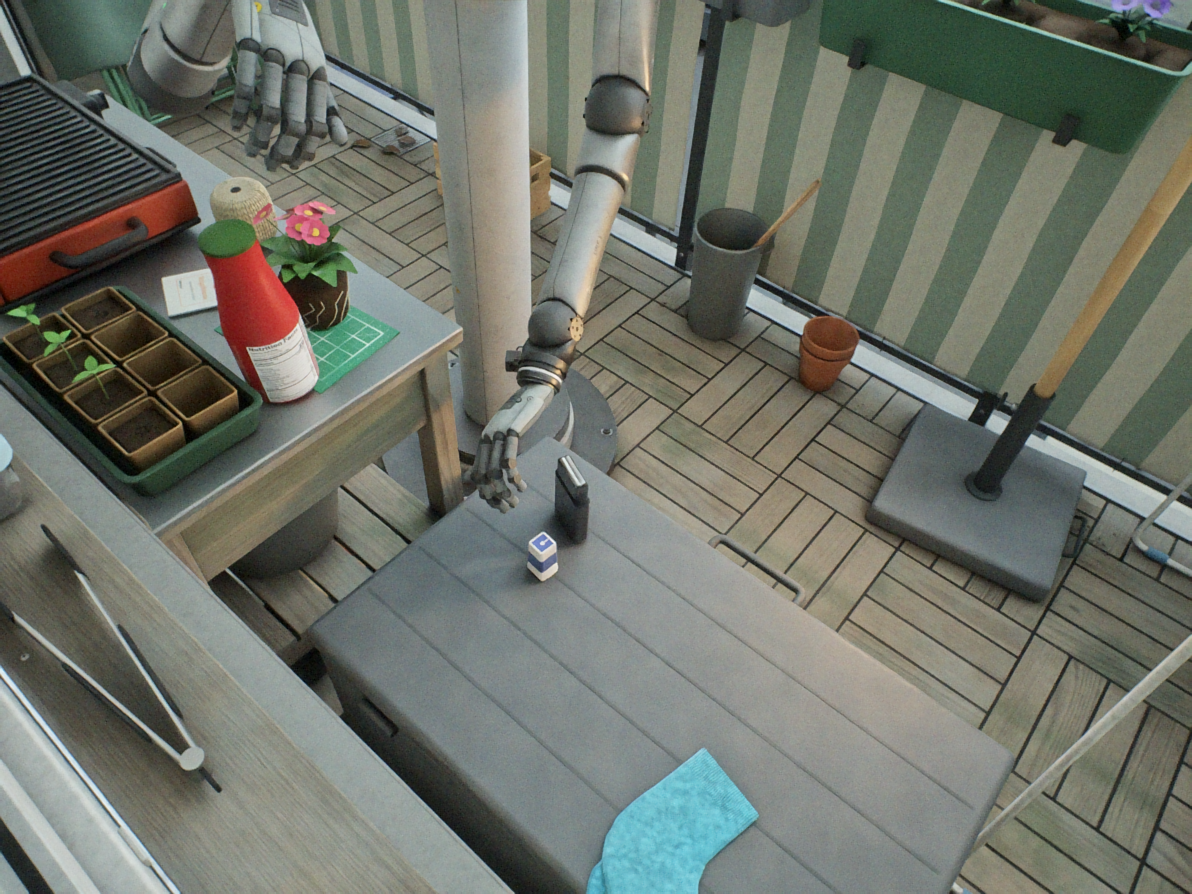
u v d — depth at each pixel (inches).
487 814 38.44
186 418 34.26
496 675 40.87
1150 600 70.56
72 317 38.40
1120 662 66.69
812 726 39.92
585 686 40.70
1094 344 70.03
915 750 39.41
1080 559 72.94
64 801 21.94
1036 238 68.20
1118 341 68.65
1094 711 64.01
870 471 78.34
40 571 28.46
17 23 98.32
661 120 85.98
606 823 36.66
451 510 47.35
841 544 72.81
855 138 73.46
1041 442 82.04
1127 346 68.41
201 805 23.83
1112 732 62.90
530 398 42.40
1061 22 55.84
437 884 23.95
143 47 38.06
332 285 38.40
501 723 39.33
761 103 77.62
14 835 19.41
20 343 37.12
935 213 72.64
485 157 53.46
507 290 61.74
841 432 81.40
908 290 78.54
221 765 24.56
